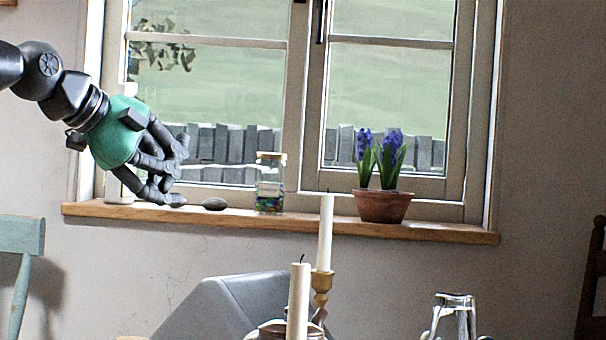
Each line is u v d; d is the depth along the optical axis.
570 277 3.647
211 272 3.696
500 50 3.646
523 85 3.642
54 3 3.701
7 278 3.726
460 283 3.662
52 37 3.703
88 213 3.685
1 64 1.963
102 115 2.053
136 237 3.704
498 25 3.744
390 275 3.671
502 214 3.652
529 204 3.648
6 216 3.633
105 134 2.056
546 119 3.640
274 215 3.711
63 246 3.715
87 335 3.718
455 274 3.662
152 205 3.778
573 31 3.631
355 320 3.679
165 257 3.702
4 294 3.728
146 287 3.706
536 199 3.647
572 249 3.645
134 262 3.706
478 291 3.660
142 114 2.085
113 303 3.712
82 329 3.719
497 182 3.652
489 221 3.657
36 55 2.001
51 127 3.708
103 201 3.723
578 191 3.640
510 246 3.653
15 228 3.623
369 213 3.680
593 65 3.631
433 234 3.638
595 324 3.509
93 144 2.062
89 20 3.717
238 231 3.690
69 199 3.713
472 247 3.658
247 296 3.314
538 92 3.640
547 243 3.648
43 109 2.055
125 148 2.057
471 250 3.658
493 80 3.805
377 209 3.668
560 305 3.650
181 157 2.118
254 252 3.689
